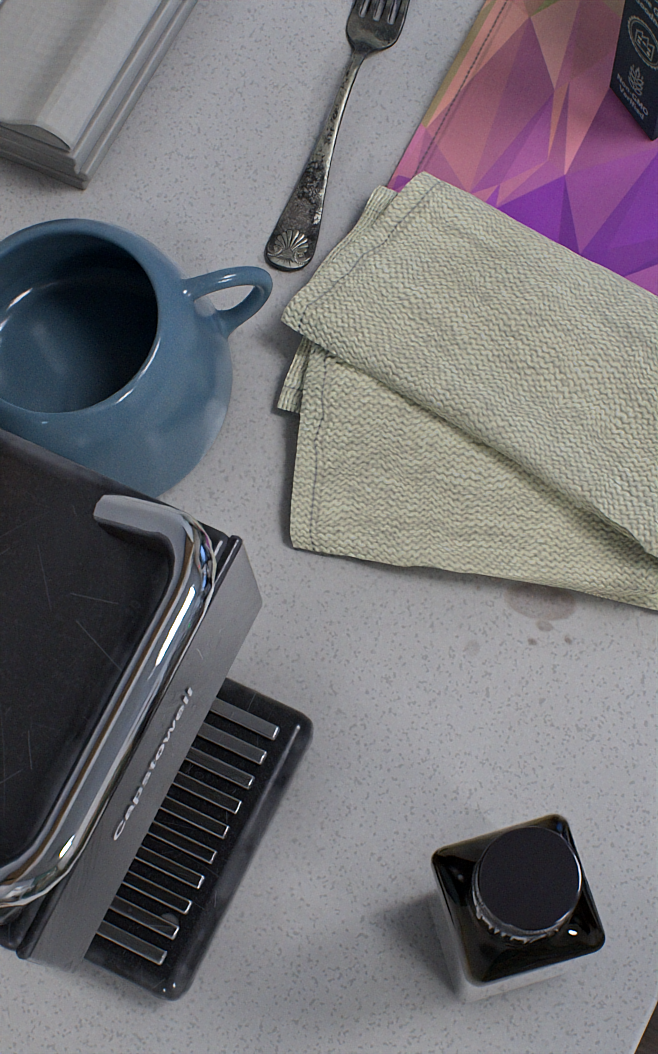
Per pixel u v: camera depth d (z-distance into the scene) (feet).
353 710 2.425
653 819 2.360
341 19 2.754
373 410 2.474
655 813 2.363
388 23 2.740
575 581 2.396
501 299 2.473
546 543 2.420
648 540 2.331
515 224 2.562
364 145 2.684
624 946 2.312
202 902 2.265
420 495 2.460
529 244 2.535
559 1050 2.275
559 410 2.427
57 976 2.335
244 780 2.301
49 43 2.626
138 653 1.418
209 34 2.757
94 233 2.381
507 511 2.437
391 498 2.466
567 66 2.698
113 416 2.320
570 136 2.661
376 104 2.705
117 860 1.681
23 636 1.505
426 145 2.668
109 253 2.532
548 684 2.423
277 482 2.529
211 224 2.656
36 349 2.585
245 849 2.289
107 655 1.497
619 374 2.430
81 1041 2.307
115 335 2.585
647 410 2.415
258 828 2.298
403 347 2.456
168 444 2.417
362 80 2.719
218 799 2.295
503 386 2.438
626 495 2.369
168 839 2.282
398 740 2.410
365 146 2.684
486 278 2.494
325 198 2.660
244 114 2.710
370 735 2.414
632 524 2.348
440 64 2.721
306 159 2.682
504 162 2.653
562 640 2.440
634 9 2.446
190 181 2.680
